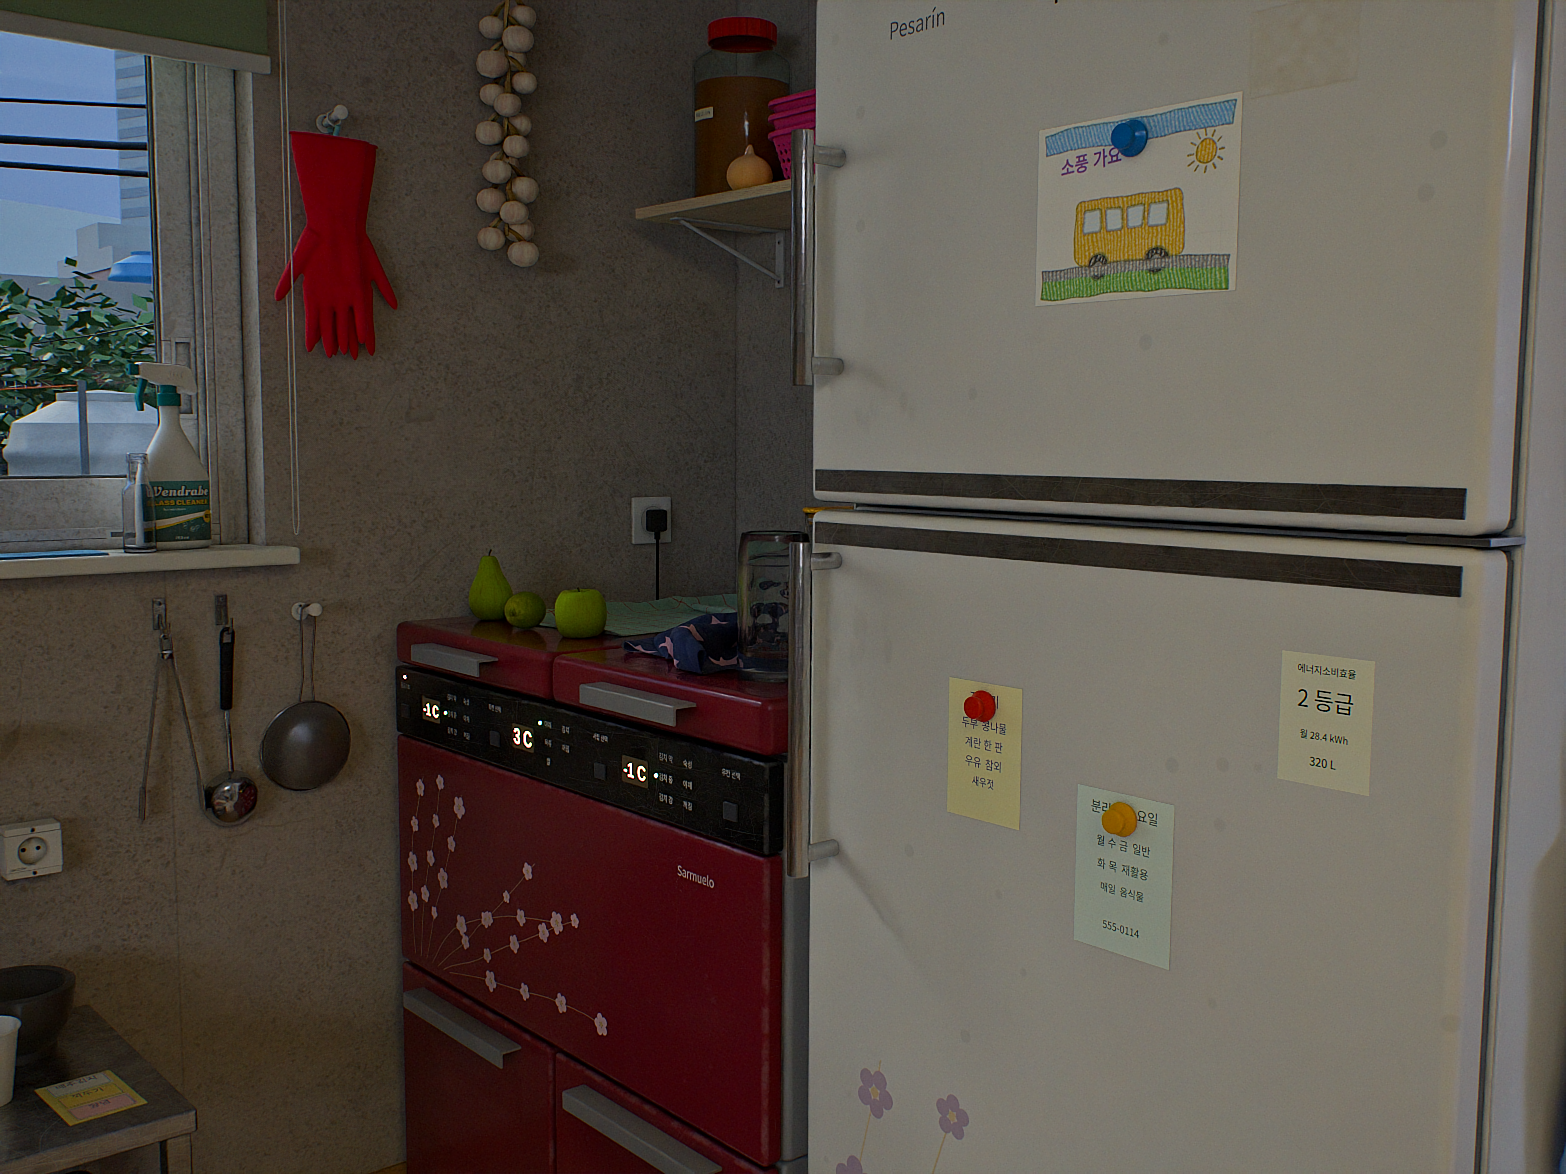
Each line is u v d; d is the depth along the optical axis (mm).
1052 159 1288
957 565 1403
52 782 2100
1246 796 1182
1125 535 1257
